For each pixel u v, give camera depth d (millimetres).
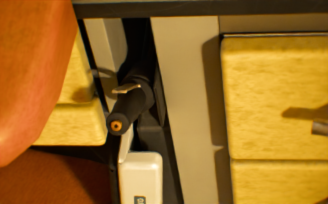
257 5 357
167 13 367
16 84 318
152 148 549
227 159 532
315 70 419
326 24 422
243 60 418
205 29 431
